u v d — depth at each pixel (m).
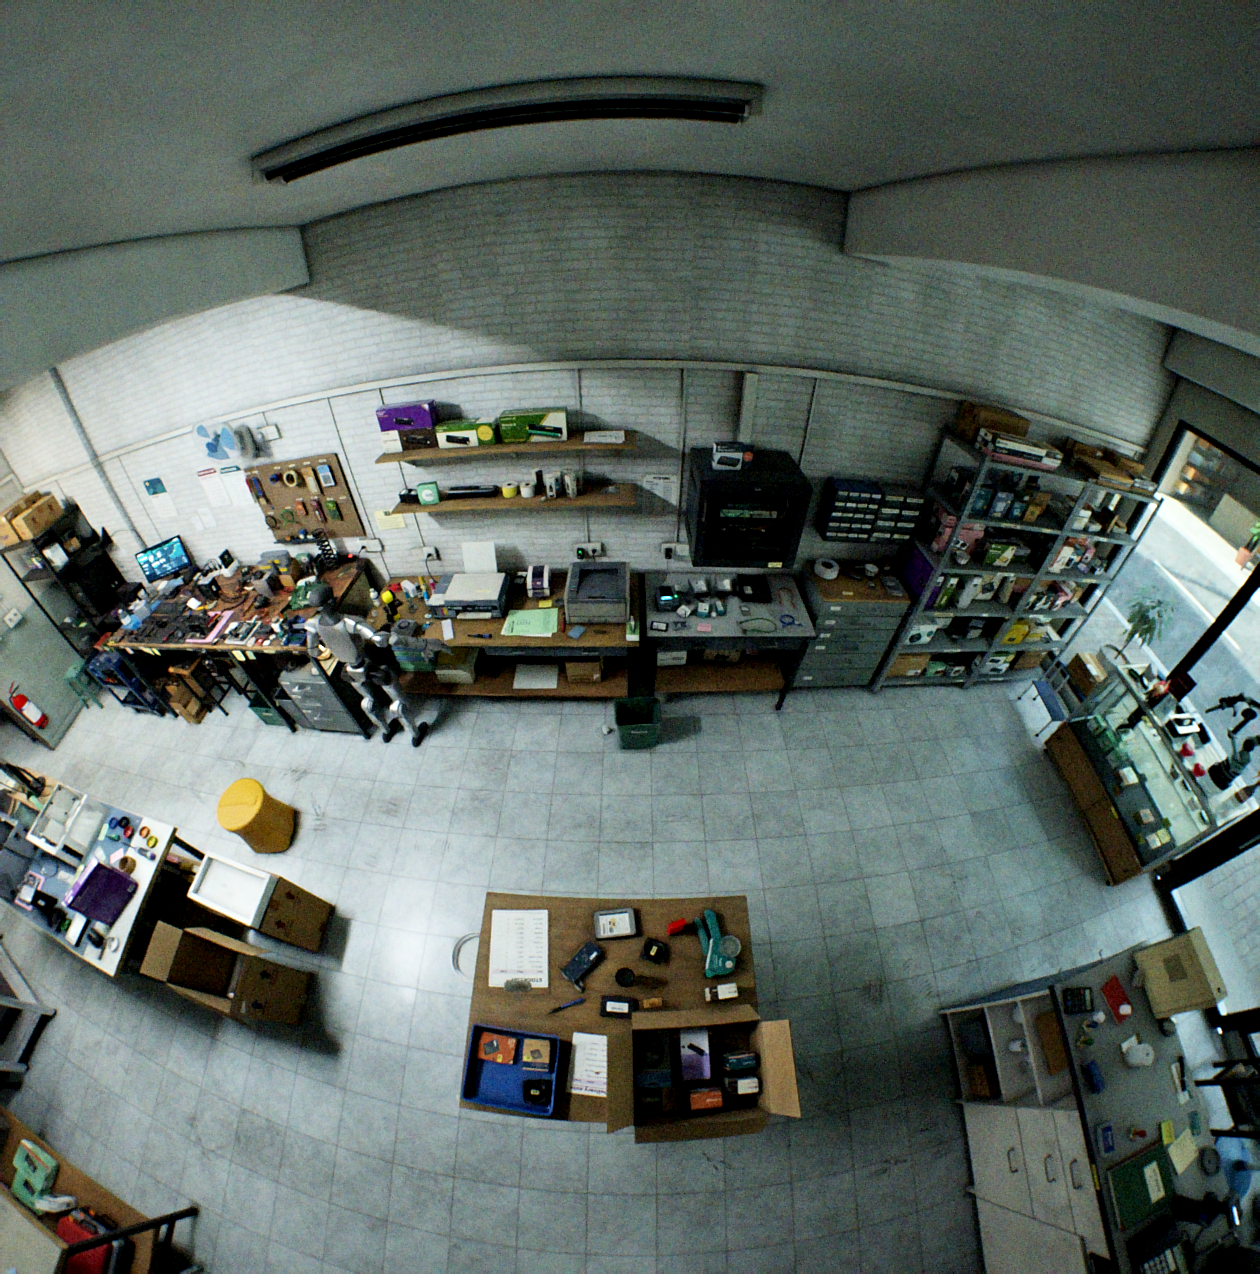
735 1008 1.195
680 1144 1.311
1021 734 2.802
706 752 2.859
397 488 2.538
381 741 2.893
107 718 2.843
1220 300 0.294
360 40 0.310
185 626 2.273
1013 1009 1.279
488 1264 0.857
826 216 1.512
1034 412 2.016
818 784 2.657
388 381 2.063
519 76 0.539
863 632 2.779
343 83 0.417
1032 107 0.346
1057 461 1.836
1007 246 0.736
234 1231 0.702
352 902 2.093
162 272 0.863
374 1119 1.293
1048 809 2.337
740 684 3.006
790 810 2.542
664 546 2.811
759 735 2.941
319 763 2.736
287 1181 0.962
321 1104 1.290
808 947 1.960
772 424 2.270
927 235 1.032
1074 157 0.437
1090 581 2.350
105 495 2.277
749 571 2.969
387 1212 0.969
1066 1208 0.499
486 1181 1.153
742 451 2.100
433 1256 0.850
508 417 2.105
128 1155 0.764
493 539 2.812
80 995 1.259
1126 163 0.341
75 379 1.671
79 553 2.377
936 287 1.661
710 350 2.013
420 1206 1.019
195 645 2.255
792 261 1.680
